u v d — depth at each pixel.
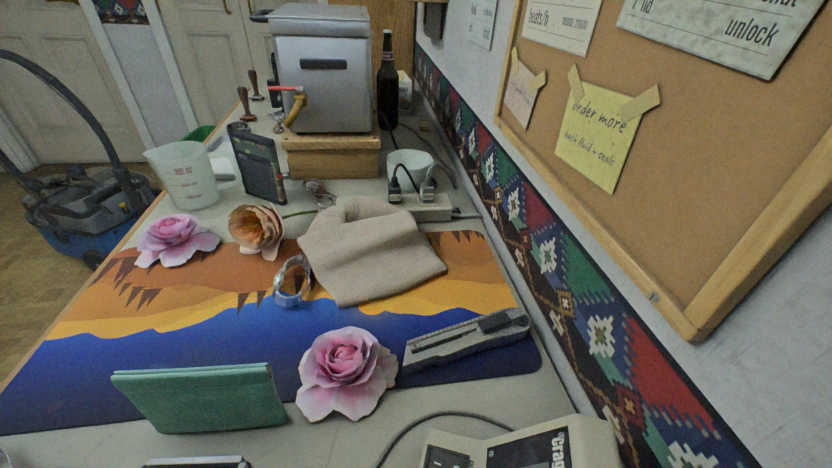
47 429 0.324
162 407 0.297
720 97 0.199
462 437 0.302
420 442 0.335
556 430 0.246
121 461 0.309
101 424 0.332
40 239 1.823
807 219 0.164
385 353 0.399
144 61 2.068
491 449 0.285
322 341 0.366
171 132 2.335
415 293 0.482
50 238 1.565
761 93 0.179
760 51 0.176
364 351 0.376
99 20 1.912
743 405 0.205
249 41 2.087
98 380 0.363
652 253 0.253
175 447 0.320
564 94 0.351
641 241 0.262
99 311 0.431
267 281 0.486
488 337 0.407
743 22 0.183
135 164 2.509
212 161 0.755
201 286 0.472
